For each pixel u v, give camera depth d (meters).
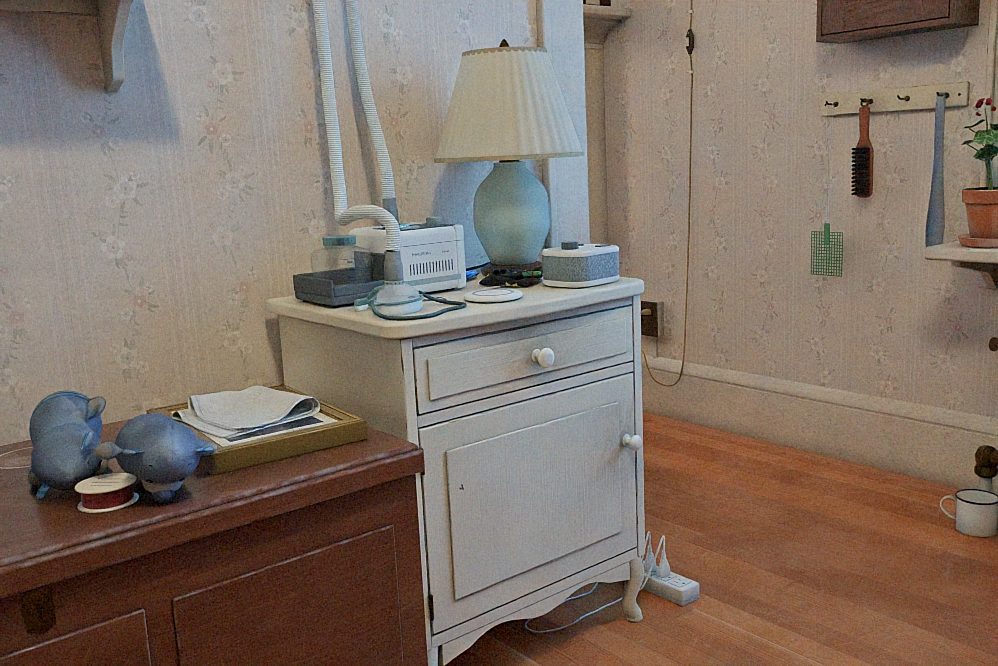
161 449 1.025
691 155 2.838
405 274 1.536
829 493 2.339
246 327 1.629
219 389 1.611
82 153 1.429
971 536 2.059
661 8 2.841
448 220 1.876
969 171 2.220
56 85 1.396
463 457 1.425
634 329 1.643
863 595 1.816
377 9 1.720
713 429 2.899
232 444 1.191
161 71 1.489
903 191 2.349
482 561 1.474
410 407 1.356
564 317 1.536
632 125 3.000
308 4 1.634
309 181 1.673
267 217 1.630
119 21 1.363
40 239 1.406
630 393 1.655
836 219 2.501
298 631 1.152
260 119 1.602
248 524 1.098
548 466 1.542
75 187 1.428
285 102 1.627
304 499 1.123
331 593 1.176
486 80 1.646
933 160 2.281
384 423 1.403
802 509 2.246
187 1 1.502
